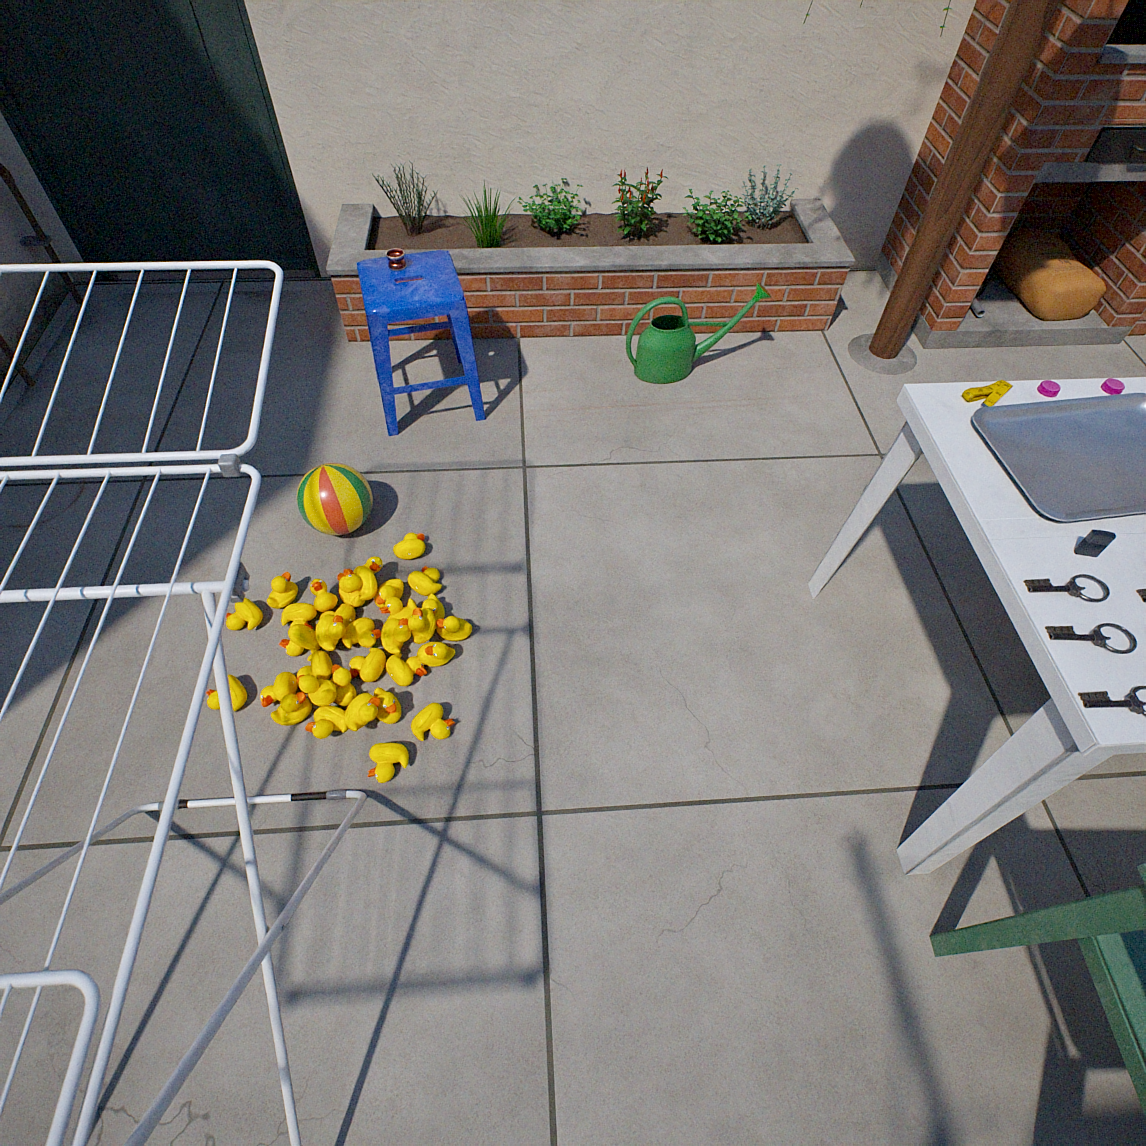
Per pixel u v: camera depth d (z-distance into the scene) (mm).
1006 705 1841
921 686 1869
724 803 1671
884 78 2518
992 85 1980
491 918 1510
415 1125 1300
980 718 1817
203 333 2704
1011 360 2724
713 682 1861
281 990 1422
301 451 2335
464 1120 1306
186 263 1179
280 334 2709
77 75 2359
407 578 2037
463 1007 1412
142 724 1752
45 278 1162
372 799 1655
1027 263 2753
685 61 2432
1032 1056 1386
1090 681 1078
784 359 2693
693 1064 1365
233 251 2865
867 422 2489
